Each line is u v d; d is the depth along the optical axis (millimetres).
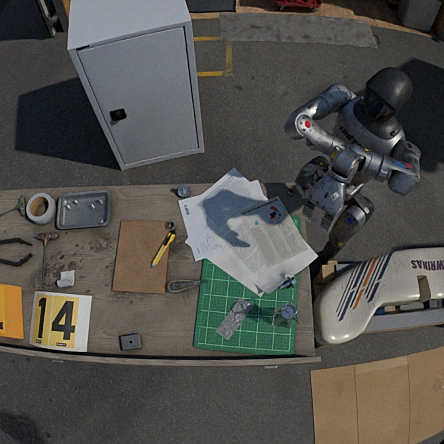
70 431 1768
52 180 2330
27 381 1868
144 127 2018
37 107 2562
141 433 1776
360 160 919
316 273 2051
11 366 1897
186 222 1318
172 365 1071
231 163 2340
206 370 1900
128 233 1304
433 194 2238
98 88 1672
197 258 1269
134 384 1875
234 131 2426
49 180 2331
